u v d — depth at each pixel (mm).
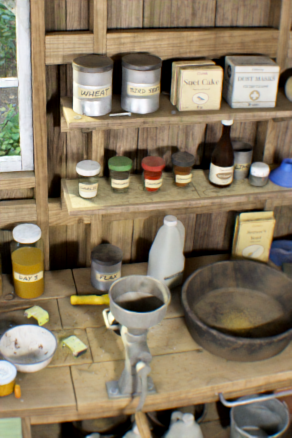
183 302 1786
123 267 2132
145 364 1439
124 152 2069
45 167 1955
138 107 1728
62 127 1883
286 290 1871
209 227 2248
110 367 1694
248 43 1862
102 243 2215
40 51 1793
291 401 2242
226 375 1644
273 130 2004
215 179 1895
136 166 2107
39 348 1747
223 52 1864
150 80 1697
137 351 1467
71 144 2032
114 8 1856
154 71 1691
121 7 1857
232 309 1898
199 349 1753
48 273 2106
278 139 2128
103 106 1716
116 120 1695
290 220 2291
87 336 1821
